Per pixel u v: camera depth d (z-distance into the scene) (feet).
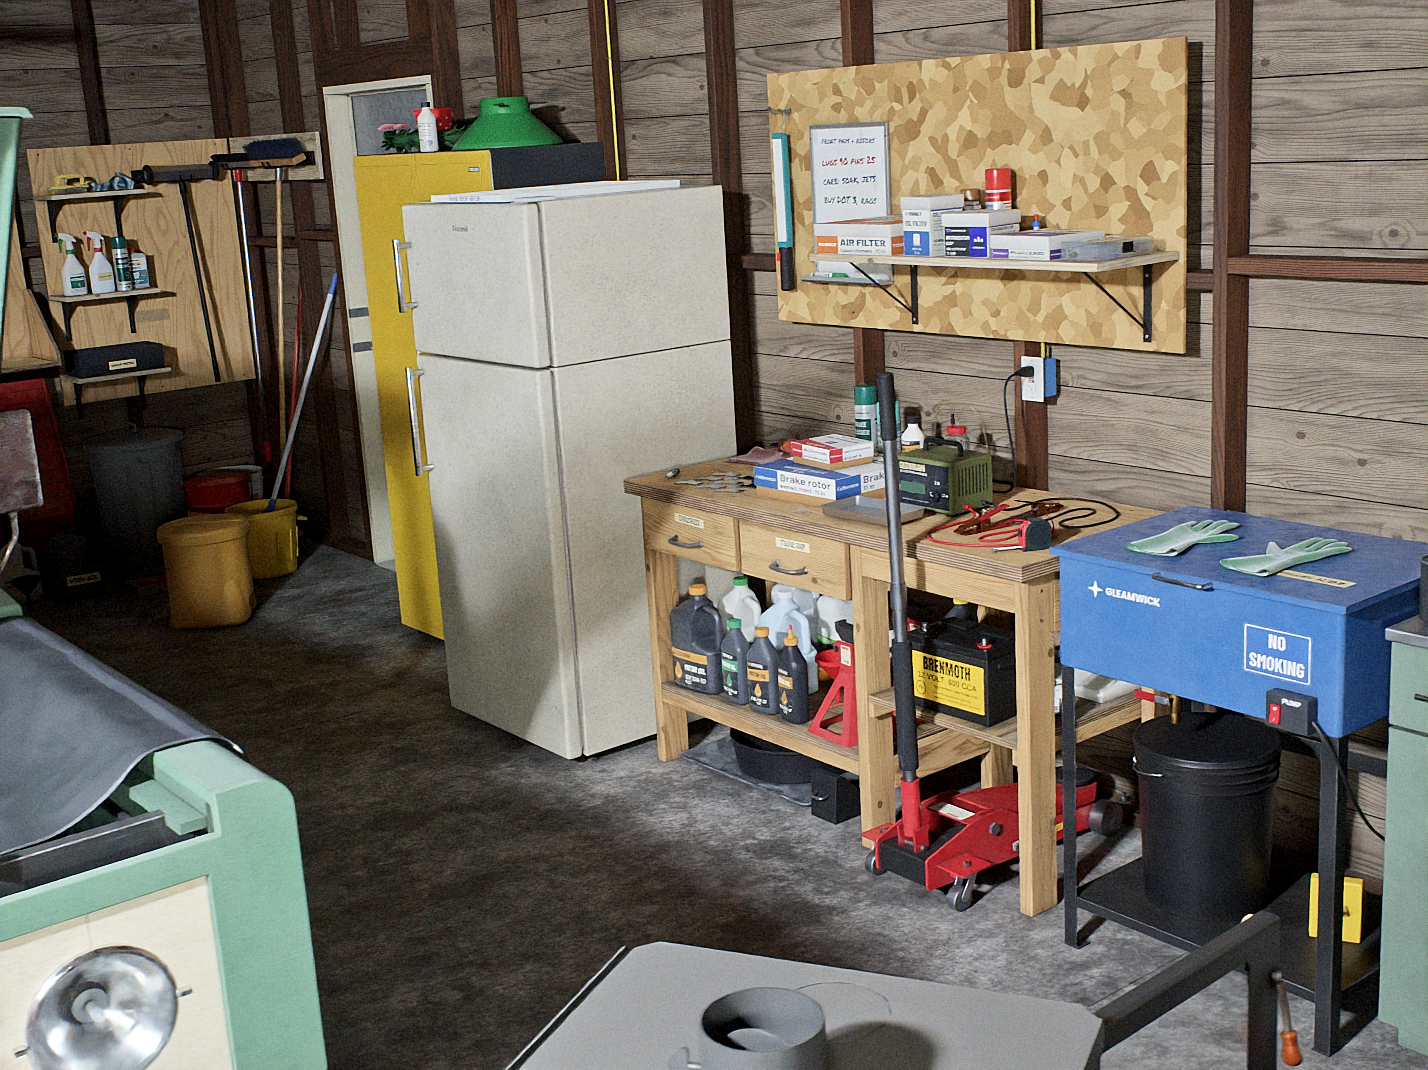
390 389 20.371
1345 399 12.461
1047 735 12.756
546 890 13.928
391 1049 11.637
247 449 27.502
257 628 22.019
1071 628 11.879
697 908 13.449
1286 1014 6.988
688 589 17.001
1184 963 6.641
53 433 24.911
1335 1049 10.900
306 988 7.053
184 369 26.295
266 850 6.846
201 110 26.227
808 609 16.803
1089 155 13.448
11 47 24.382
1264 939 6.927
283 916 6.937
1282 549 11.426
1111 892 12.399
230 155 25.293
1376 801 12.896
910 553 13.071
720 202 16.540
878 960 12.454
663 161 18.306
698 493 15.206
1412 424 12.084
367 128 23.429
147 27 25.534
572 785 16.121
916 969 12.291
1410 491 12.194
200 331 26.365
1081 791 14.330
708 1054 5.336
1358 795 13.010
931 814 13.893
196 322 26.304
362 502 25.042
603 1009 6.188
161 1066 6.727
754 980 6.331
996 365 15.090
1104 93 13.222
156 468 24.912
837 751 14.439
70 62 24.917
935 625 13.723
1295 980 11.027
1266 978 6.982
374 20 22.643
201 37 26.062
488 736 17.566
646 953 6.586
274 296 26.792
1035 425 14.649
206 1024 6.822
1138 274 13.295
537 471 15.832
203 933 6.756
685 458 16.733
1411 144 11.697
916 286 15.197
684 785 15.957
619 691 16.644
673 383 16.505
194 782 6.825
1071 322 13.909
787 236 16.245
